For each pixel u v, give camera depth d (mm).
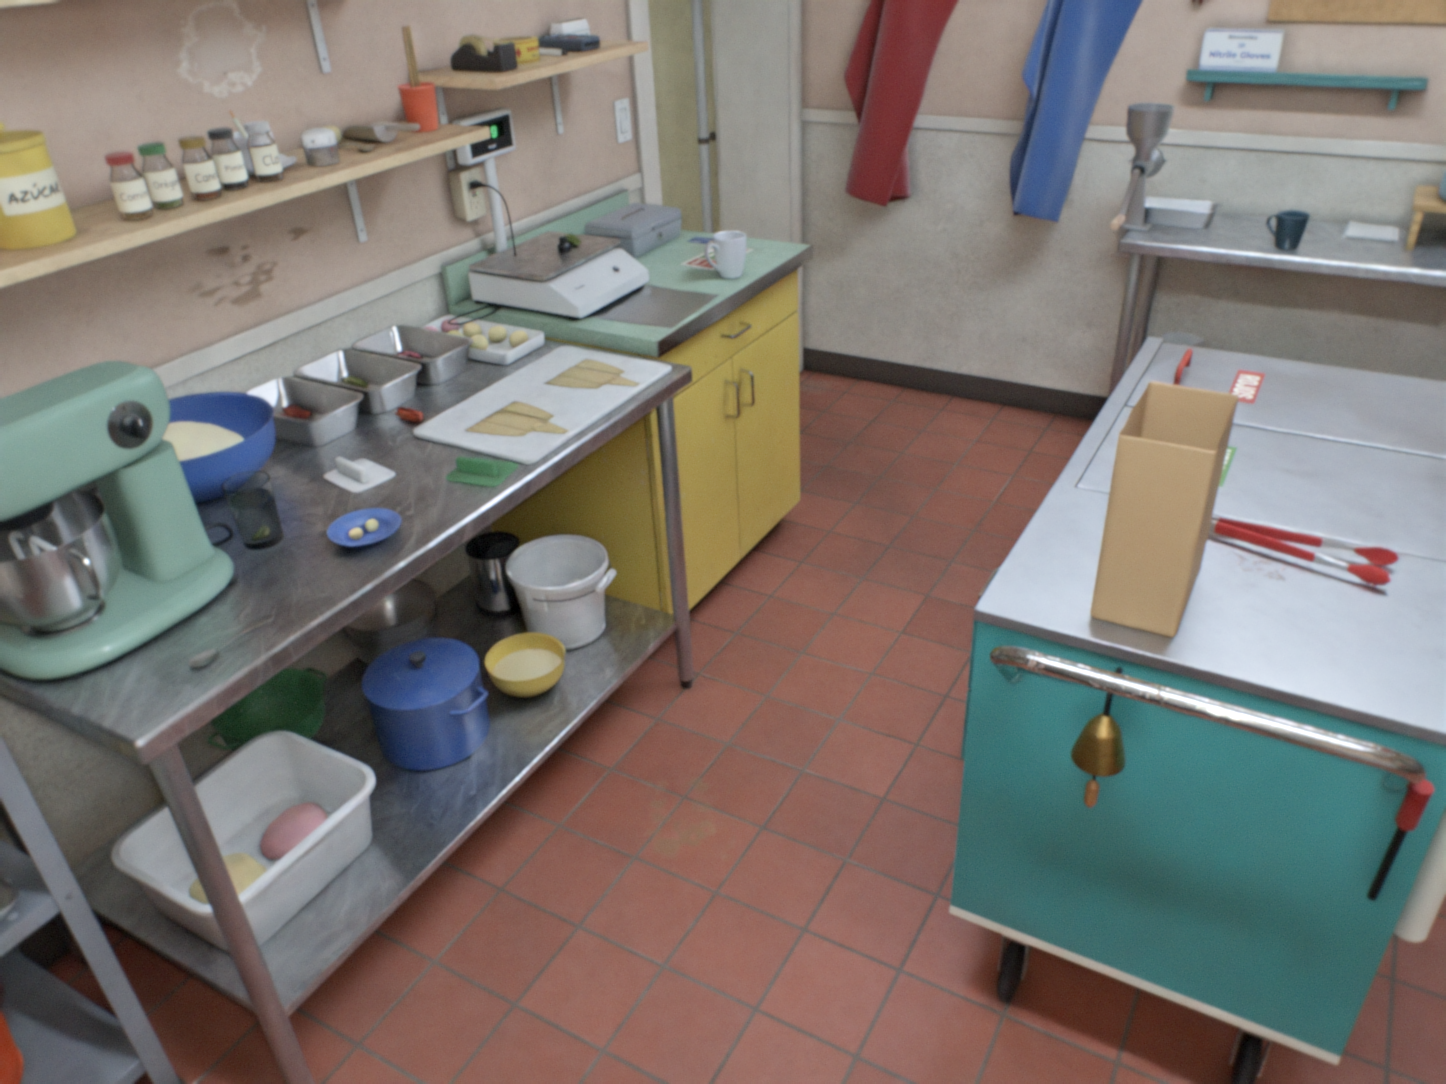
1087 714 1536
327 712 2470
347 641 2686
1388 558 1581
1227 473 1842
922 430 4073
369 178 2418
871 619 3064
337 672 2595
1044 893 1743
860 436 4052
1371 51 3141
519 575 2660
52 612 1489
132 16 1893
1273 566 1599
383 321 2549
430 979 2113
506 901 2268
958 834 1776
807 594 3183
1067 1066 1907
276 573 1734
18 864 1704
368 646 2503
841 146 4065
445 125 2390
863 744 2629
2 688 1539
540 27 2780
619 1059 1954
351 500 1932
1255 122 3369
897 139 3804
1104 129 3582
